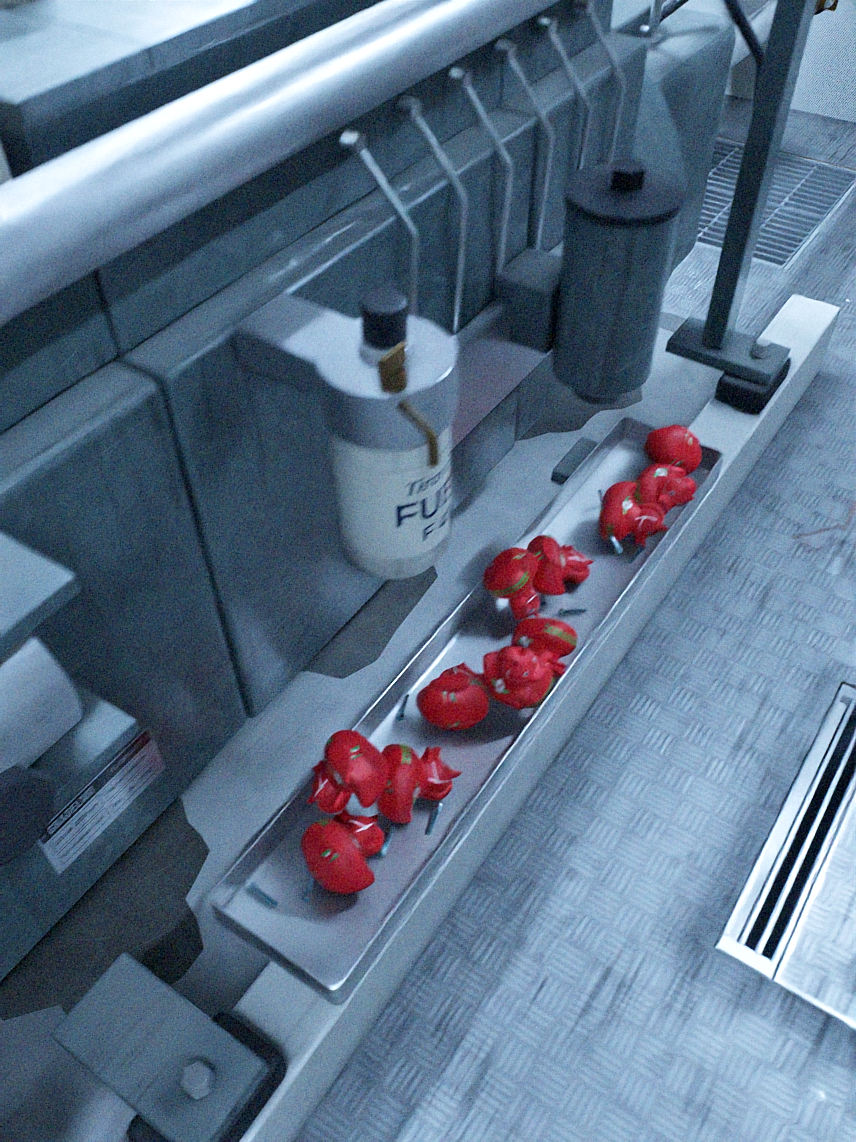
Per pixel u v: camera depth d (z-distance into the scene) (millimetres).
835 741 1431
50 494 661
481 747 1160
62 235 568
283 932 1010
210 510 818
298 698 1484
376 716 1166
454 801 1112
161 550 785
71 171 580
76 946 1227
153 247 708
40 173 575
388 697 1173
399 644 1553
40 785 542
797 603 1612
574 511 1436
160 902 1265
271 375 756
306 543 971
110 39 685
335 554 1031
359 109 749
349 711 1467
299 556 970
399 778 1054
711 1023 1163
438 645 1243
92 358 702
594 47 1145
